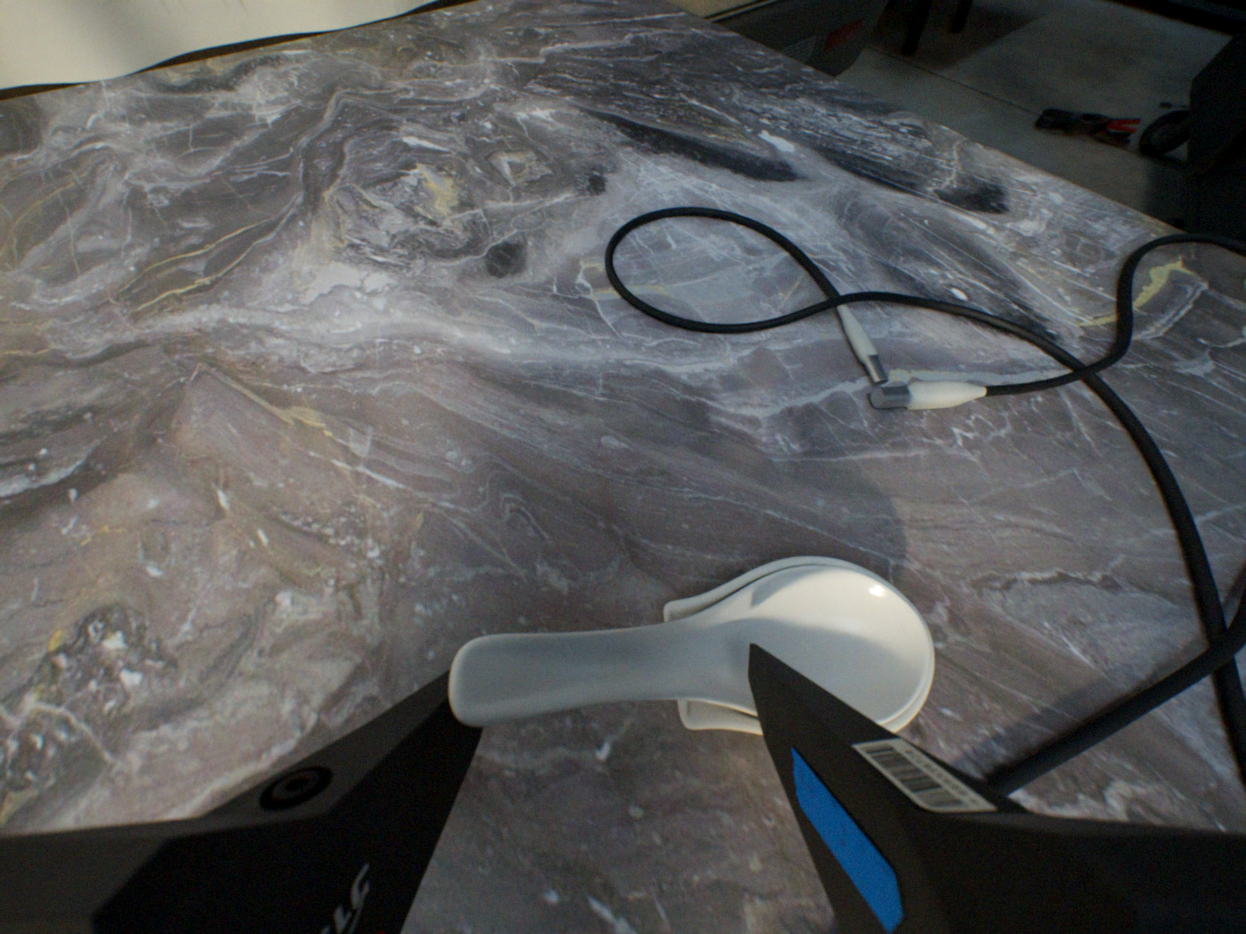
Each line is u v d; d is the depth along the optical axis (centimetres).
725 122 31.1
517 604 14.5
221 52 41.8
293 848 5.4
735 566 15.4
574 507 16.3
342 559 15.0
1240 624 14.4
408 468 16.8
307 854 5.6
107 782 11.9
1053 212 27.1
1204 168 127.7
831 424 18.6
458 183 26.2
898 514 16.7
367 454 17.0
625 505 16.4
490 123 29.7
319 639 13.7
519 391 18.8
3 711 12.6
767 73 35.3
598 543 15.6
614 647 10.3
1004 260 24.6
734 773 12.5
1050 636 14.7
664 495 16.7
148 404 17.7
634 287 22.3
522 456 17.2
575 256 23.3
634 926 10.9
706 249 24.1
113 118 27.9
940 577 15.5
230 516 15.6
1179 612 15.3
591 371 19.5
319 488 16.2
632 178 27.2
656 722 13.0
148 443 16.9
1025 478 17.7
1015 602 15.2
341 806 6.1
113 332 19.5
